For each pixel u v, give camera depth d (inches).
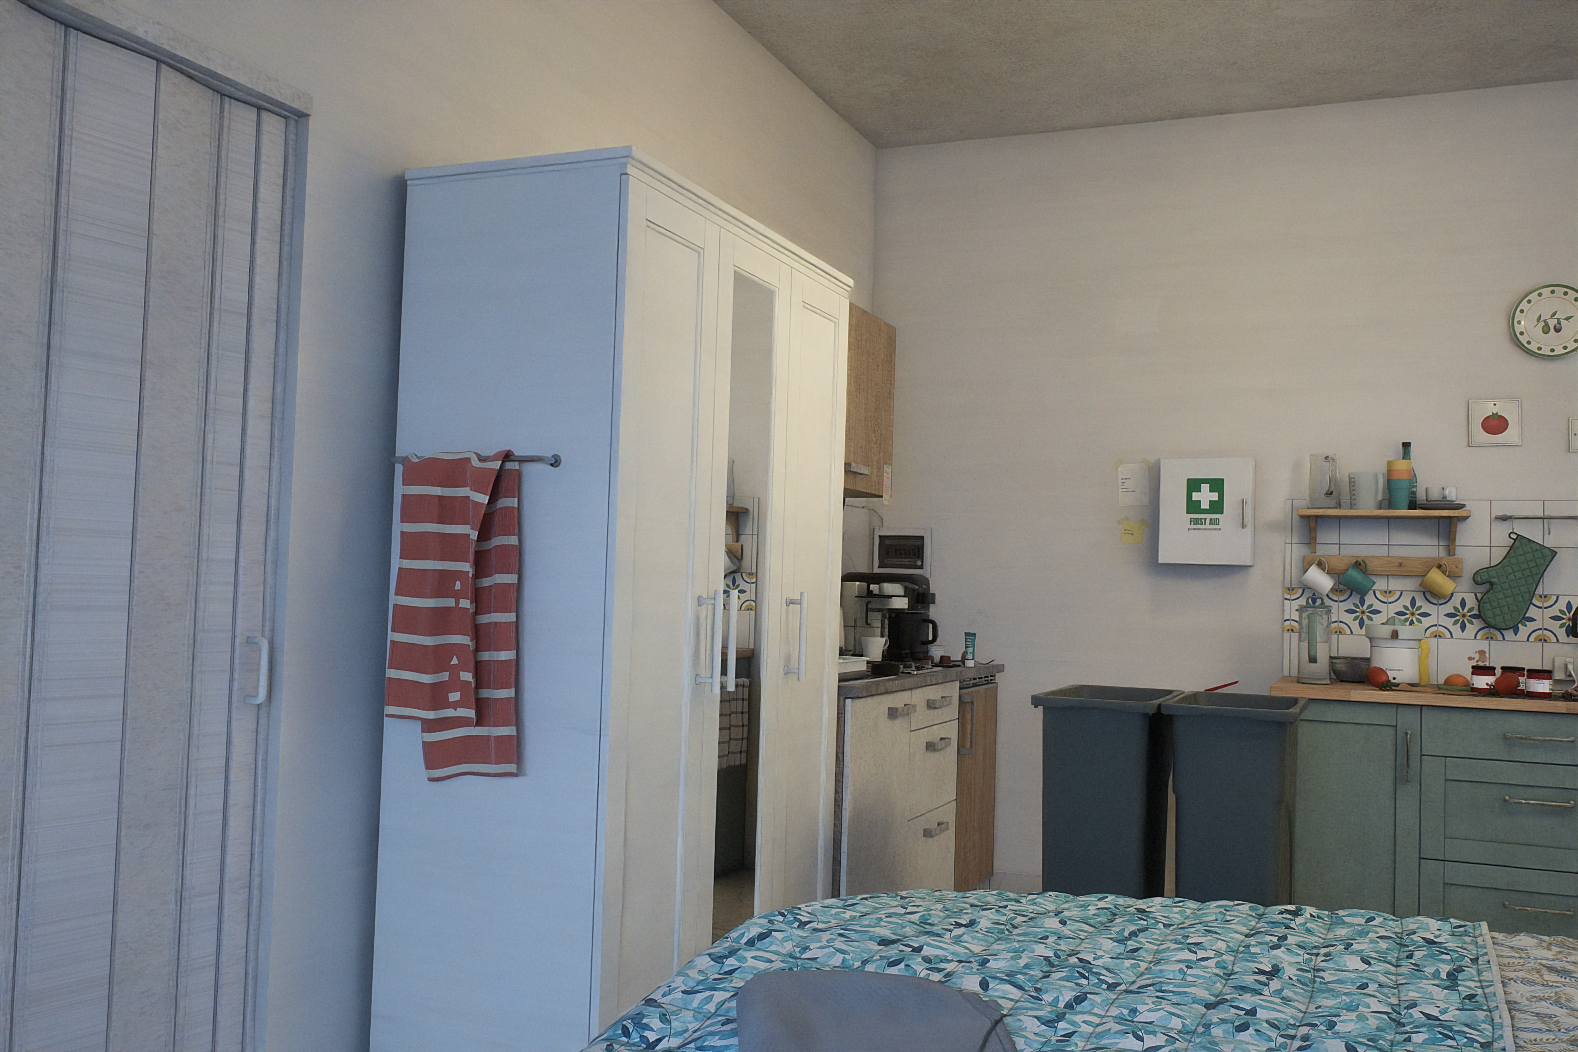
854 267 204.84
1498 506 176.94
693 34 156.63
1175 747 118.01
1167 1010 75.38
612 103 140.48
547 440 103.02
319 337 102.29
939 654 189.43
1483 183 179.91
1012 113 195.48
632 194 101.87
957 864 177.80
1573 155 176.02
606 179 102.18
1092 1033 72.15
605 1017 99.69
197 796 94.70
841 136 199.35
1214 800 116.06
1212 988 80.83
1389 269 183.81
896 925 90.40
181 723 93.42
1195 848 116.70
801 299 131.51
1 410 80.60
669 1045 70.37
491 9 121.38
